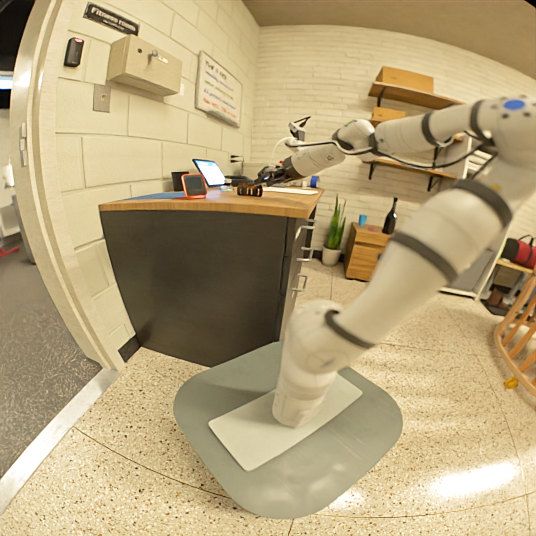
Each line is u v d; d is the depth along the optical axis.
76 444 0.511
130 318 0.895
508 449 0.433
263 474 0.334
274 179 0.561
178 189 0.889
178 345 0.899
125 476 0.456
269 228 0.530
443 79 0.890
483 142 0.163
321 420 0.445
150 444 0.582
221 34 0.689
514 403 0.625
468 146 0.961
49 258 0.533
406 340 1.118
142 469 0.493
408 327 1.226
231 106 1.153
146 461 0.522
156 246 0.646
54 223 0.479
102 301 0.742
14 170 0.402
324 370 0.283
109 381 0.793
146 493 0.419
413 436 0.610
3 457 0.342
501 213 0.153
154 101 0.634
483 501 0.285
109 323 0.791
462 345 1.055
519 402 0.620
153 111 0.655
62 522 0.236
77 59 0.254
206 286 0.680
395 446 0.585
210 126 1.066
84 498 0.343
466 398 0.724
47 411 0.591
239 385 0.545
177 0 0.305
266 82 1.332
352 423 0.441
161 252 0.654
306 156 0.454
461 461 0.465
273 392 0.519
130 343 0.926
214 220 0.554
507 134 0.118
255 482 0.317
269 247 0.558
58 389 0.699
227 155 1.380
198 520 0.366
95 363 0.871
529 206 1.200
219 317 0.739
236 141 1.434
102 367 0.858
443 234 0.181
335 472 0.333
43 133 0.330
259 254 0.576
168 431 0.640
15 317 1.066
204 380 0.551
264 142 1.674
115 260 0.728
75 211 0.544
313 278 1.771
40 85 0.234
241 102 1.244
